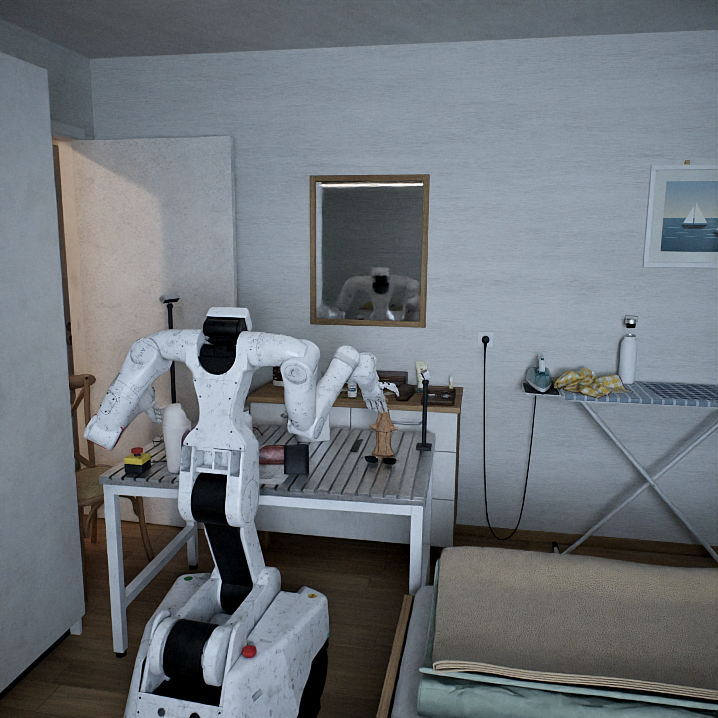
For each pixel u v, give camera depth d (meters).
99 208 3.412
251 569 2.132
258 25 2.939
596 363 3.298
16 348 2.194
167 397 3.514
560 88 3.112
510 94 3.157
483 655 1.490
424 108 3.240
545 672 1.362
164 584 3.044
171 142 3.266
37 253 2.277
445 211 3.306
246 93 3.388
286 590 3.000
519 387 3.389
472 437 3.479
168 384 3.499
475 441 3.480
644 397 2.898
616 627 1.633
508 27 2.941
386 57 3.232
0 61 2.069
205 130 3.461
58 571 2.465
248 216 3.498
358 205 3.369
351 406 3.102
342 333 3.513
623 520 3.407
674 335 3.207
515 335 3.347
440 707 1.424
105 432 1.979
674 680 1.399
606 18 2.812
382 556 3.328
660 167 3.071
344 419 3.136
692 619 1.669
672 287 3.171
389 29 2.982
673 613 1.696
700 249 3.112
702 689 1.317
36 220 2.265
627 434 3.329
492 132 3.201
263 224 3.490
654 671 1.455
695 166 3.043
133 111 3.515
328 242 3.431
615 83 3.065
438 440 3.069
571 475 3.417
